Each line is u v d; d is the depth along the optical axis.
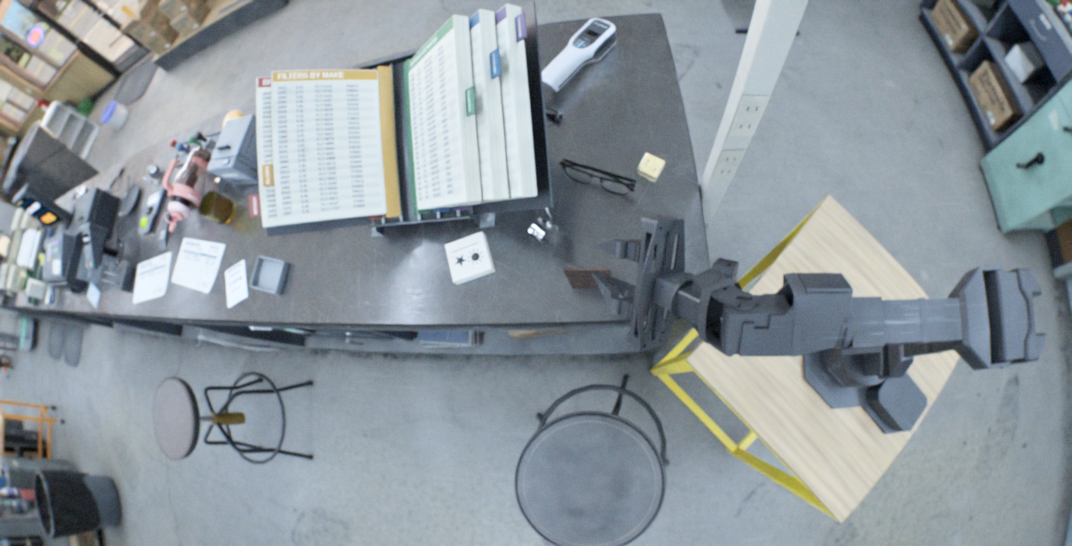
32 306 1.393
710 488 1.388
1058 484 0.776
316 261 0.860
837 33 1.770
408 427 1.728
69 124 3.523
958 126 1.455
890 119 1.577
